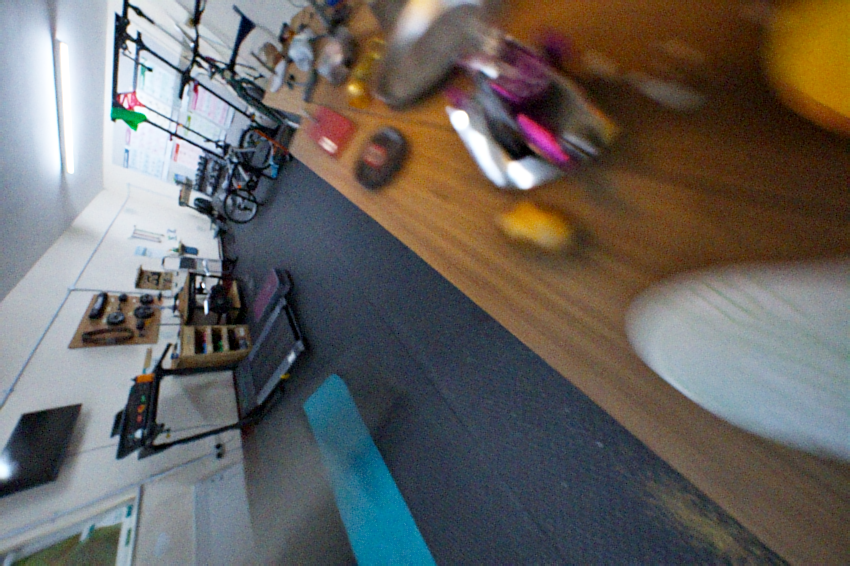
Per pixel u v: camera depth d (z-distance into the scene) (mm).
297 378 1854
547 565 627
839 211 84
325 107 457
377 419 63
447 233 215
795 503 82
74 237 2962
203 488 1719
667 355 101
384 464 1097
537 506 664
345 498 1254
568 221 141
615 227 131
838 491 77
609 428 582
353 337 1415
